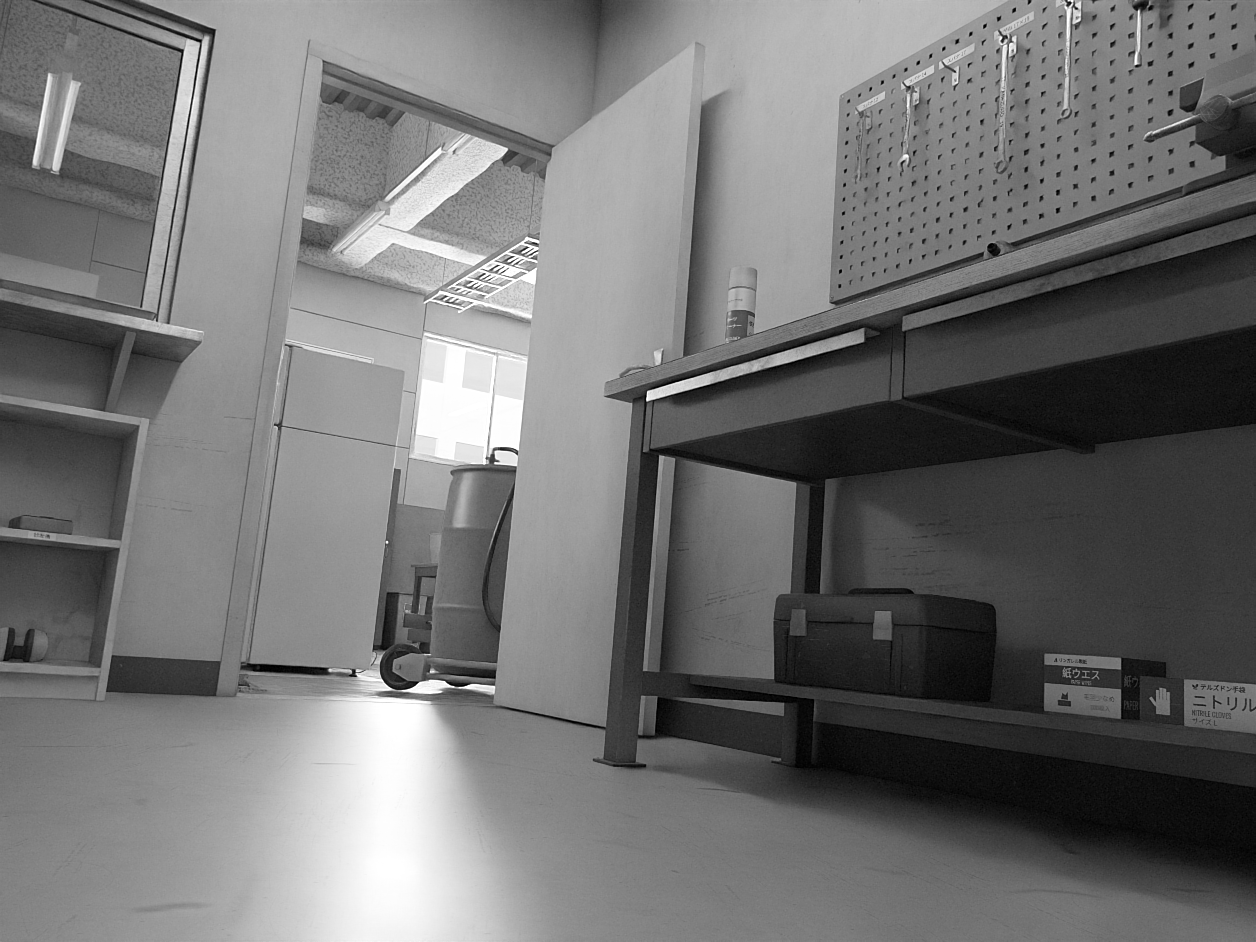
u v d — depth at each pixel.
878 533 2.339
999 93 2.215
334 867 1.020
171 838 1.091
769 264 2.833
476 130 3.687
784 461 2.200
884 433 1.859
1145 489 1.821
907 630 1.809
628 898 0.990
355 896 0.918
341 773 1.659
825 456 2.111
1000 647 2.021
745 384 1.903
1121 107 1.959
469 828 1.280
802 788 1.942
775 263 2.811
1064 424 1.689
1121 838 1.634
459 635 3.996
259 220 3.183
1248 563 1.656
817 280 2.653
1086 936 0.986
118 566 2.613
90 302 2.675
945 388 1.503
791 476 2.354
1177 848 1.577
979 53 2.281
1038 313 1.386
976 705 1.617
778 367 1.830
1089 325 1.318
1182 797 1.683
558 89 3.830
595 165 3.477
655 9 3.606
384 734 2.307
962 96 2.304
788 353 1.759
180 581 2.964
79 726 2.002
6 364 2.778
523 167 10.230
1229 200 1.138
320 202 8.982
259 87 3.221
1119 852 1.496
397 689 3.960
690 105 3.026
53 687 2.528
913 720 2.173
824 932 0.924
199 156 3.103
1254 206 1.128
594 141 3.512
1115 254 1.283
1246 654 1.637
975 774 2.021
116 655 2.856
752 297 2.353
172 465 2.981
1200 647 1.699
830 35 2.764
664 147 3.112
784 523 2.614
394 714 2.854
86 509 2.847
